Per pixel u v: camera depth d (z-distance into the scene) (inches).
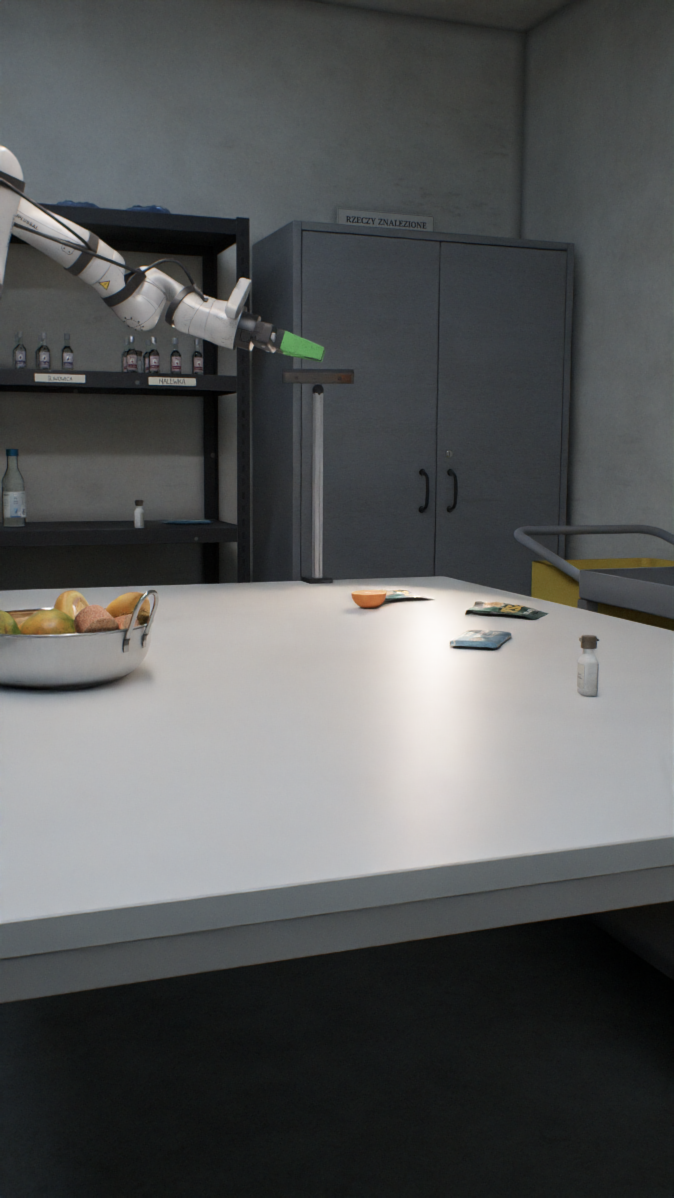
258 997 97.25
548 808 40.26
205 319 75.28
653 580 104.46
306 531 130.67
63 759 46.12
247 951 33.21
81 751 47.37
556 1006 96.10
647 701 57.91
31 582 137.44
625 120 130.94
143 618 63.33
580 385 141.73
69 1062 86.67
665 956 91.32
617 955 106.00
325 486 130.81
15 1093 82.43
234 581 146.20
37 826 37.87
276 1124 78.89
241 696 58.30
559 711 55.49
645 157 127.67
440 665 67.30
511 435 138.28
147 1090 82.96
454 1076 85.16
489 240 134.23
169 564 143.01
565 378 139.91
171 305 75.33
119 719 53.08
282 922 33.49
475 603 89.71
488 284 134.86
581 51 138.85
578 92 139.79
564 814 39.60
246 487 128.41
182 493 142.51
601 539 138.62
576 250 141.48
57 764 45.38
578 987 99.57
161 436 140.76
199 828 37.81
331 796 41.45
